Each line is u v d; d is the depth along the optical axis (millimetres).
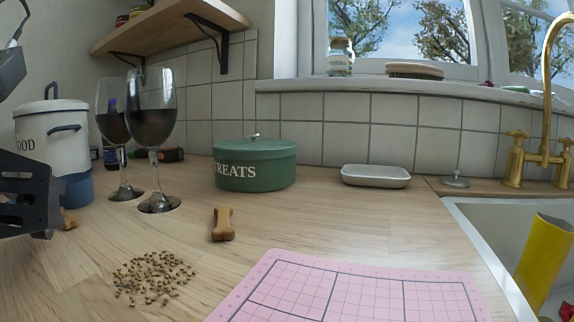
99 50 485
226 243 193
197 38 555
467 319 82
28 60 293
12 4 170
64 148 293
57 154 277
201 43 562
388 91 434
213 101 575
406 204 279
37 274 83
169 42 555
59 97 424
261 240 201
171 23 426
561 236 119
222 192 328
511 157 303
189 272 146
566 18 129
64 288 87
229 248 185
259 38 511
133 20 389
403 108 421
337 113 470
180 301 115
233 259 169
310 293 129
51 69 378
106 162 398
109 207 236
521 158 284
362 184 354
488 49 465
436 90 371
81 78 489
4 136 254
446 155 401
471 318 82
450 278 124
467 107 369
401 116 425
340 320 105
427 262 152
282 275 148
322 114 482
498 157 355
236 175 326
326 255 178
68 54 423
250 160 318
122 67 637
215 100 572
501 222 264
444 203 293
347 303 118
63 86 432
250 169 322
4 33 183
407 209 263
